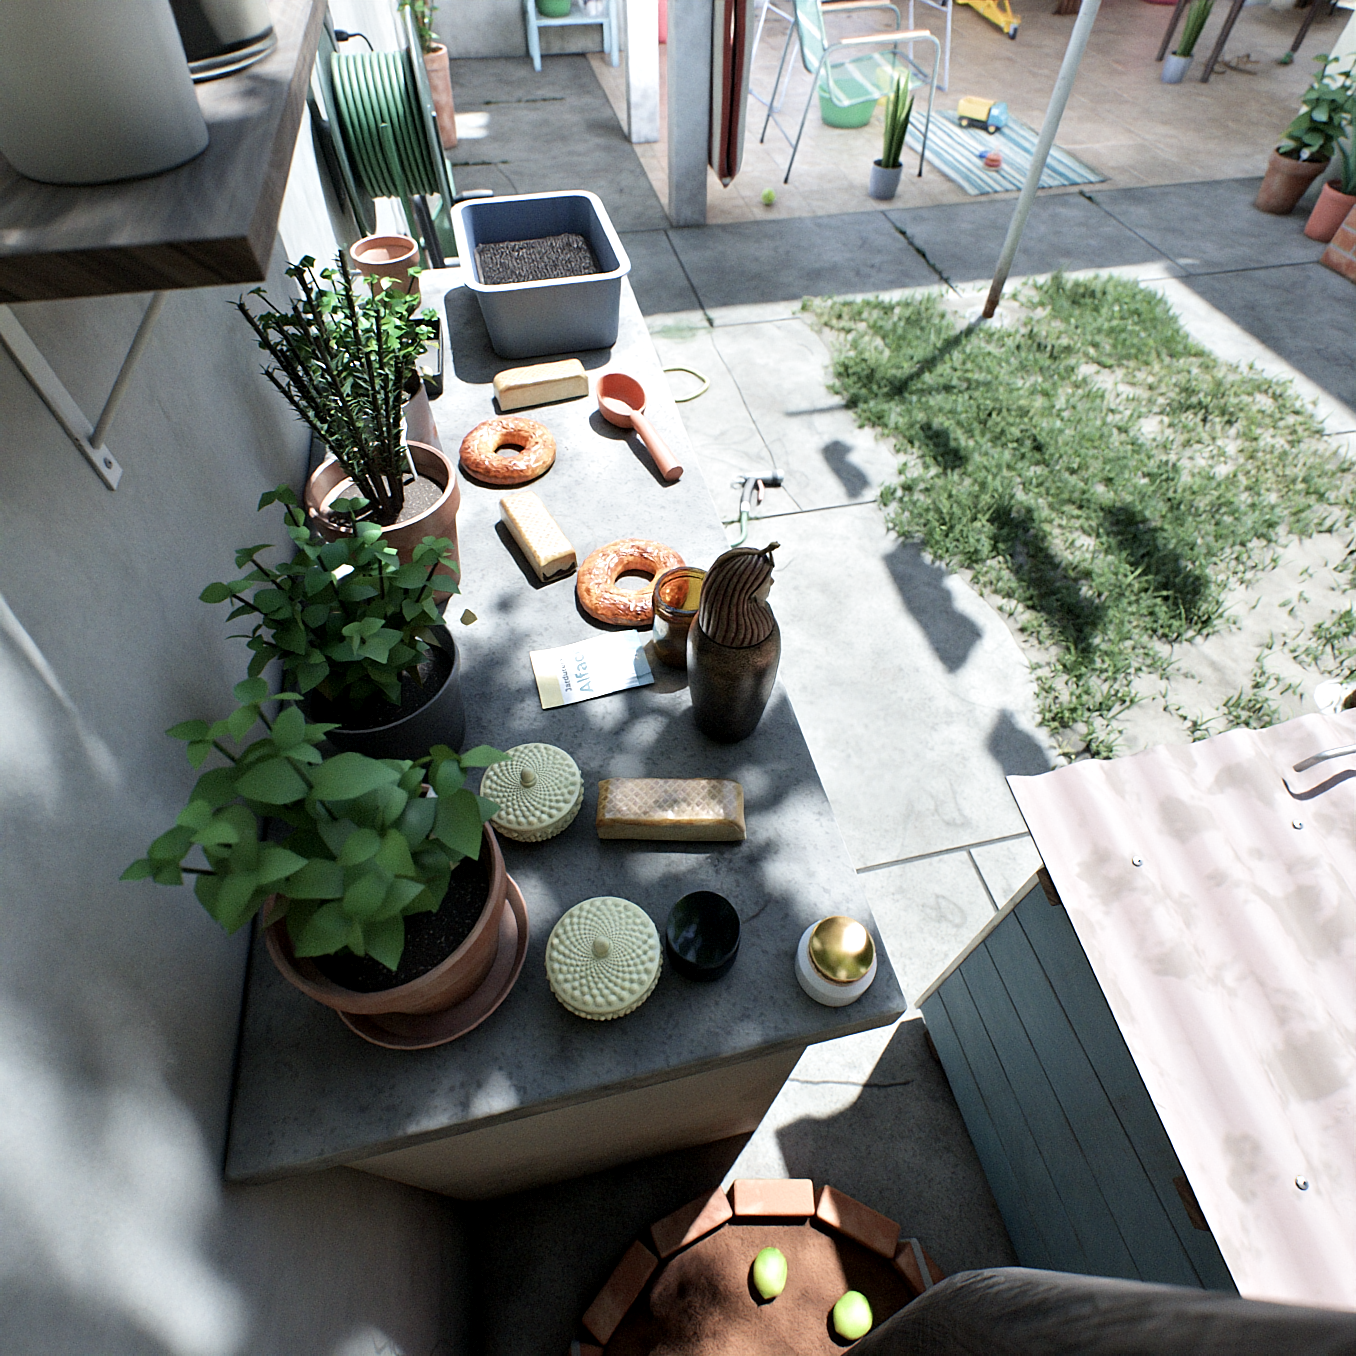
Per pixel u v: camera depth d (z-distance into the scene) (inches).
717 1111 39.88
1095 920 31.52
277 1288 23.08
